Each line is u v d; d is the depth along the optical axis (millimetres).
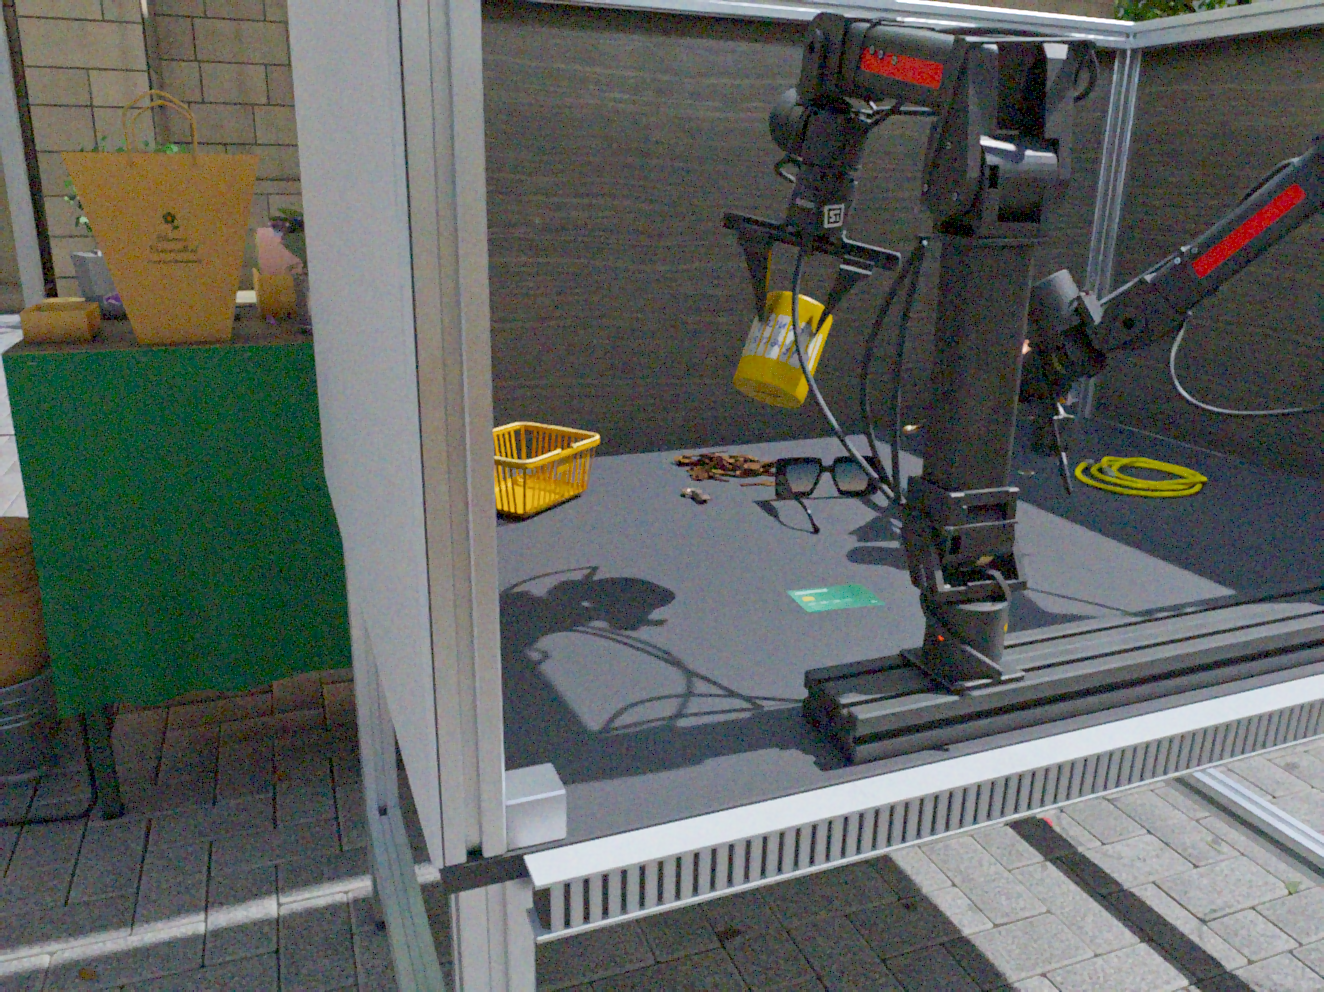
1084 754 767
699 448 1616
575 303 1497
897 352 776
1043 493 1412
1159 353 1734
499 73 1368
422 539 559
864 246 946
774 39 1495
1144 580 1103
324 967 1534
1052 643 853
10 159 1838
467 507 568
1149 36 1654
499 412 1501
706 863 660
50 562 1672
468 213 519
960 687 765
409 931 1313
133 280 1619
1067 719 811
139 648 1746
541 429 1393
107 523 1687
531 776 657
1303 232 1474
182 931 1601
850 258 946
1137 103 1720
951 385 742
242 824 1869
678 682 861
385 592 745
